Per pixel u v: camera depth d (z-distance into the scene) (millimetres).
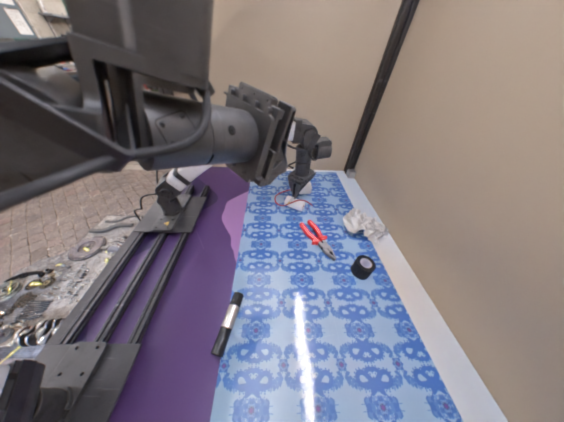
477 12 400
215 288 494
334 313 459
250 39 643
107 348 366
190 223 633
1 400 219
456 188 437
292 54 672
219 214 711
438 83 490
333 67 700
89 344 363
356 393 353
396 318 457
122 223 1677
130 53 96
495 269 358
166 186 561
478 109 394
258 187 858
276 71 706
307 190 795
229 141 164
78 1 83
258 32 631
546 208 294
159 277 489
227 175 928
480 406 348
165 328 419
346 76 721
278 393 348
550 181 291
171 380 355
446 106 466
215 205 750
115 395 319
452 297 440
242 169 222
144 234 610
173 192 580
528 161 316
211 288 493
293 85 739
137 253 564
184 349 392
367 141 842
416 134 560
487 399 355
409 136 588
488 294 369
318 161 977
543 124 300
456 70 443
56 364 346
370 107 763
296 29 627
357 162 934
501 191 352
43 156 92
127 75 105
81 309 443
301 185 657
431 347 415
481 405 349
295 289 500
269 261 563
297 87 744
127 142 110
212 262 552
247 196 804
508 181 342
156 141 120
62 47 107
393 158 662
